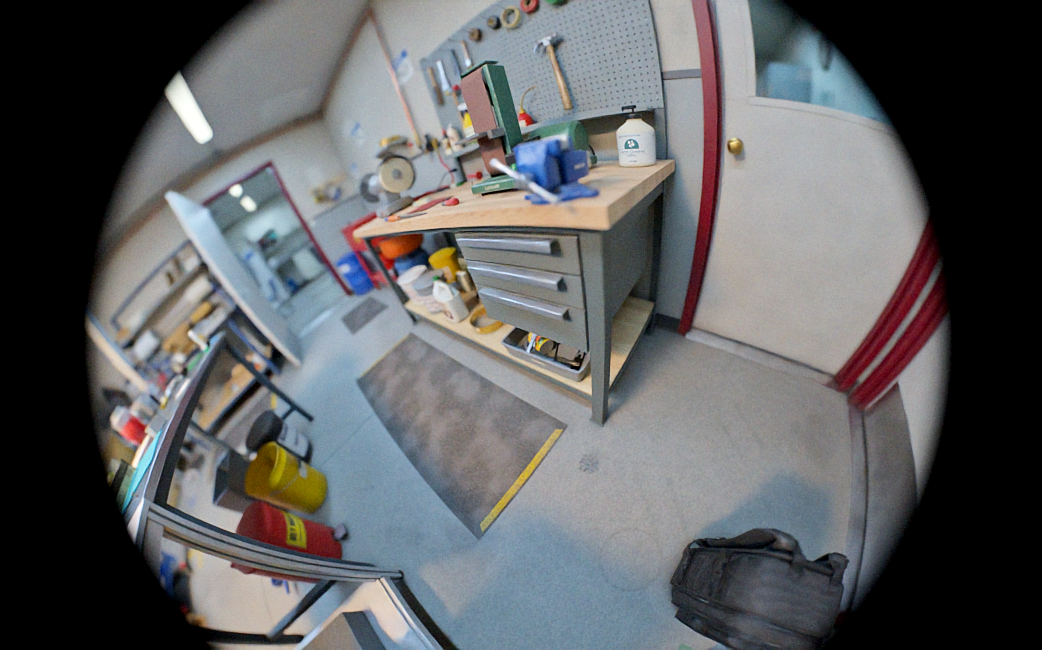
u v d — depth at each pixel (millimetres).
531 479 914
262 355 1934
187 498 1038
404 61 971
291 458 910
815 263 589
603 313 594
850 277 490
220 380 1943
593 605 530
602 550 657
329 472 1117
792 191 522
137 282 888
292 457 927
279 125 1604
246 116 1052
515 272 684
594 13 437
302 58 865
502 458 999
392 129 1508
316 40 765
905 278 277
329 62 1111
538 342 1089
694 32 345
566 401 1142
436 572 697
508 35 635
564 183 451
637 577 558
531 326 862
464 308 1475
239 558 243
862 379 543
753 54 306
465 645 485
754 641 143
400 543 797
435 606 598
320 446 1273
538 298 738
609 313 623
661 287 1148
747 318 962
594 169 733
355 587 653
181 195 1067
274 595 572
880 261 358
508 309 885
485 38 682
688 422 891
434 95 1036
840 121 245
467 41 723
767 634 138
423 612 582
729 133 559
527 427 1083
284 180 1963
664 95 571
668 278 1089
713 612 253
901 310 311
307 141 1959
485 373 1406
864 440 461
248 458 1102
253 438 956
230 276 1457
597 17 445
